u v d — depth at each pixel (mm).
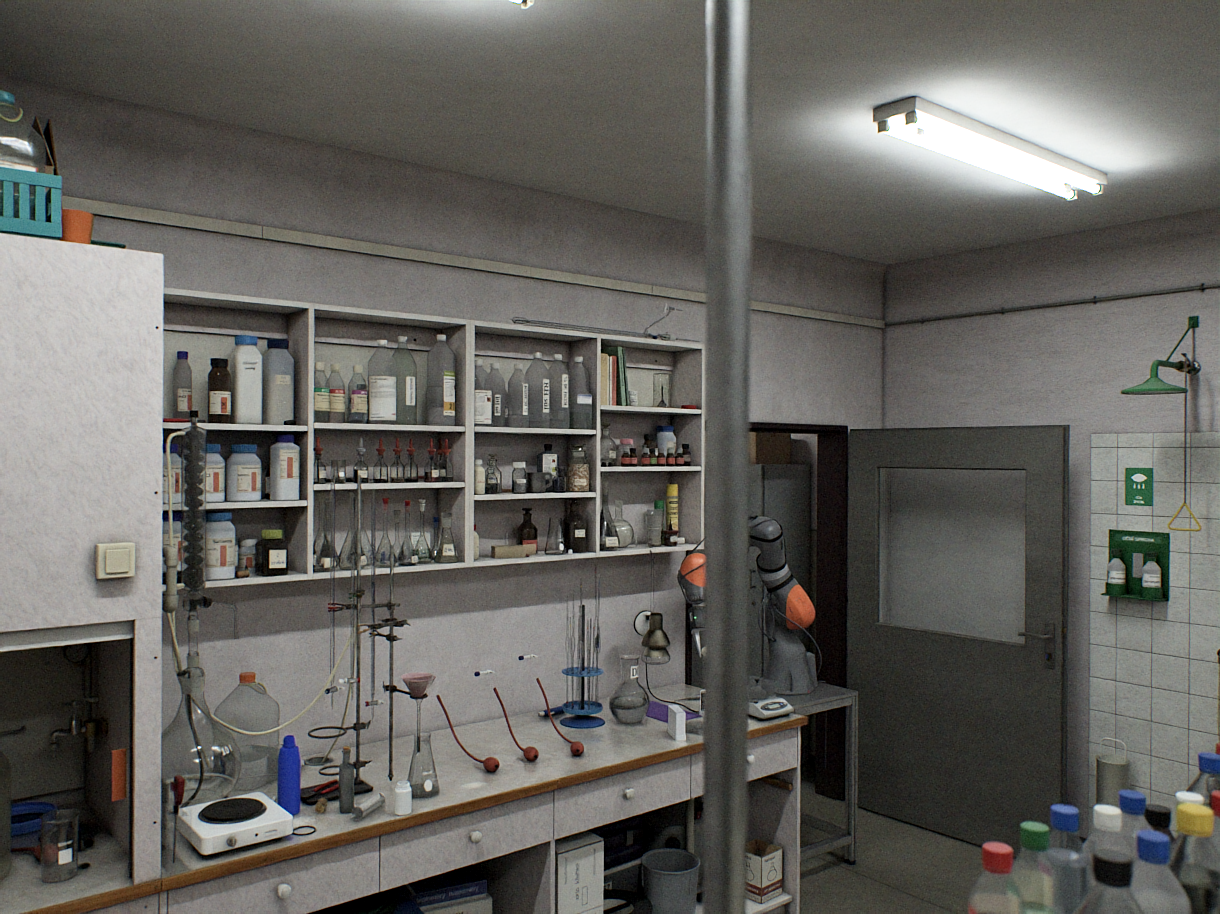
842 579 5253
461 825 2925
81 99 2893
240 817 2593
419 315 3430
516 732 3655
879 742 5050
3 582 2172
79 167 2935
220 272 3197
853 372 5307
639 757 3360
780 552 4304
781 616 4404
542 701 4018
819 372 5126
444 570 3727
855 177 3689
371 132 3205
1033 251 4790
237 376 3068
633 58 2596
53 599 2234
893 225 4450
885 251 5013
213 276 3183
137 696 2347
